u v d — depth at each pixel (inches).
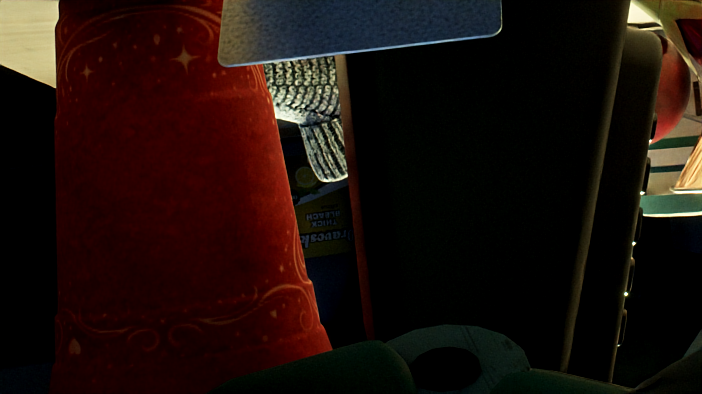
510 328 15.14
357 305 90.99
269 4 12.87
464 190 15.11
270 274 17.64
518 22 15.20
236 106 17.77
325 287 86.21
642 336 58.68
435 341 7.12
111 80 17.47
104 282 17.25
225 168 17.53
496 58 15.17
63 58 17.87
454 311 15.08
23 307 87.99
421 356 6.99
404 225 15.04
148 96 17.41
